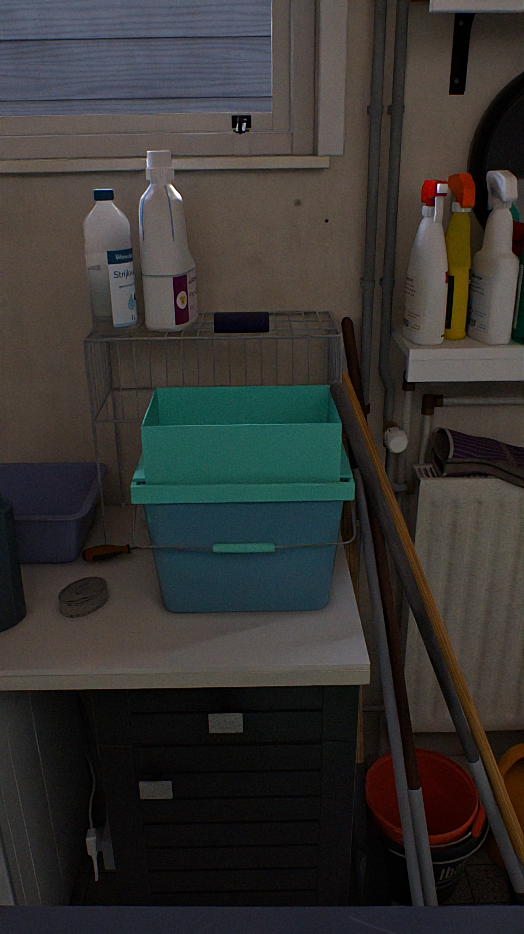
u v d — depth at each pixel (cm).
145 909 82.2
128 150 150.8
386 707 146.4
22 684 120.0
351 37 135.3
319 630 127.7
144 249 132.9
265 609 132.3
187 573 128.3
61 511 165.4
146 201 129.9
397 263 151.8
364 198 146.6
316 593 130.8
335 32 133.9
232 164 140.1
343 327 150.8
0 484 164.0
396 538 124.4
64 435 166.0
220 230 148.7
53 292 153.2
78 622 130.6
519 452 163.6
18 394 162.0
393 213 144.0
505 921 80.4
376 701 197.7
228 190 145.7
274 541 125.3
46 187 145.0
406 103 139.8
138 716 125.8
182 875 141.8
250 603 131.6
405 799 143.9
